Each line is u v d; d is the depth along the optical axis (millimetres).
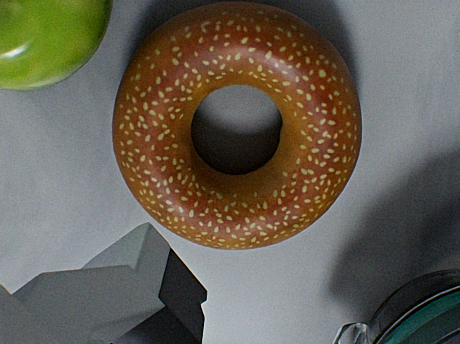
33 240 262
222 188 231
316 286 272
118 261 81
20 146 251
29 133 250
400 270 271
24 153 252
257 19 210
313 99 215
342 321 277
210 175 233
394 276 272
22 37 184
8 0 185
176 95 215
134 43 242
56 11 185
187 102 219
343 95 218
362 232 266
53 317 52
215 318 274
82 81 245
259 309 274
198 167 231
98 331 59
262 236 231
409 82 249
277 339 278
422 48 246
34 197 257
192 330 77
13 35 184
